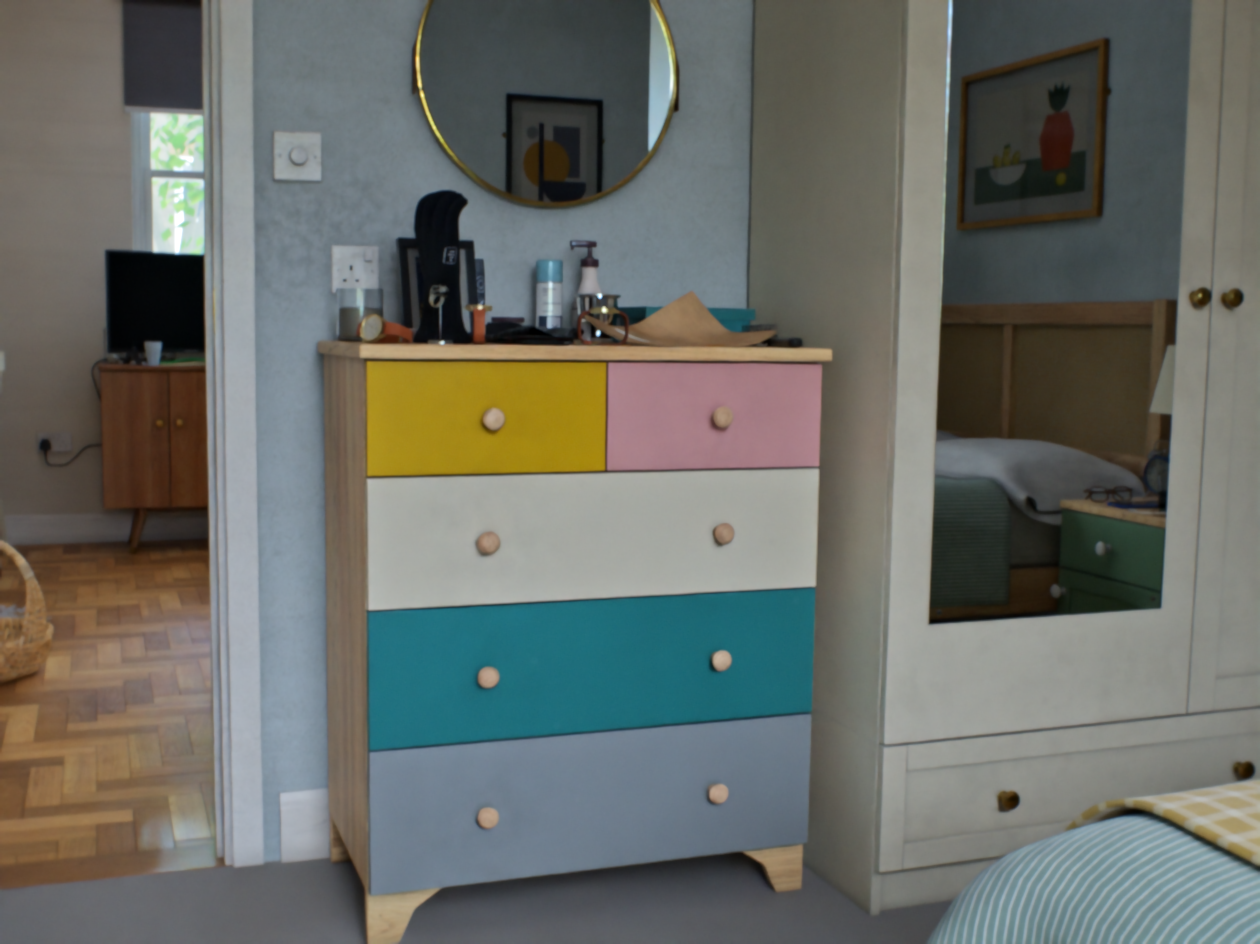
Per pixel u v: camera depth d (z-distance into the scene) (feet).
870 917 7.880
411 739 7.301
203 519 21.376
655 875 8.456
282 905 7.919
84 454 20.733
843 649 8.128
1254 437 8.434
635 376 7.509
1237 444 8.394
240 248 8.081
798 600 7.986
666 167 8.968
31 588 12.594
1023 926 3.625
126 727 11.355
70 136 20.202
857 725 7.995
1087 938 3.421
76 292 20.457
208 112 8.130
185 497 19.883
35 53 19.923
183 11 20.506
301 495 8.405
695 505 7.707
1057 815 8.228
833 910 7.971
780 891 8.228
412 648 7.252
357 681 7.482
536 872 7.618
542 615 7.474
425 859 7.396
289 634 8.468
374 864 7.304
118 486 19.559
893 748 7.759
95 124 20.299
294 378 8.319
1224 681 8.523
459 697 7.365
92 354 20.624
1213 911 3.214
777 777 8.063
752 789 8.015
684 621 7.759
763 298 8.992
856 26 7.807
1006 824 8.109
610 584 7.587
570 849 7.672
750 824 8.035
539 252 8.745
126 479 19.585
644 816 7.802
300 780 8.585
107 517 20.908
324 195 8.265
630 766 7.741
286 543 8.405
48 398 20.481
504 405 7.281
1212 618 8.437
